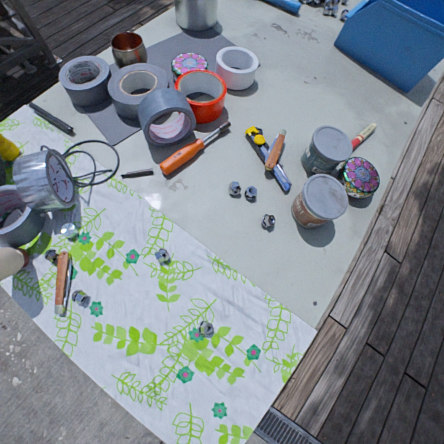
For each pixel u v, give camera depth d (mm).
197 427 322
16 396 995
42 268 376
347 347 1177
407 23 498
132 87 492
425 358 1182
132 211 419
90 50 1718
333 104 544
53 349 1071
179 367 348
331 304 1244
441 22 546
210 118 480
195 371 348
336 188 381
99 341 350
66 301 364
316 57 598
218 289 390
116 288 377
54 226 400
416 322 1241
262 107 518
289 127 506
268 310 385
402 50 533
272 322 379
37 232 377
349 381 1123
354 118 535
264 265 408
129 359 346
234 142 481
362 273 1310
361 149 506
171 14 613
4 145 400
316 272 411
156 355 351
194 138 477
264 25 627
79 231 401
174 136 462
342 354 1164
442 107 1825
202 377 346
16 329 1082
